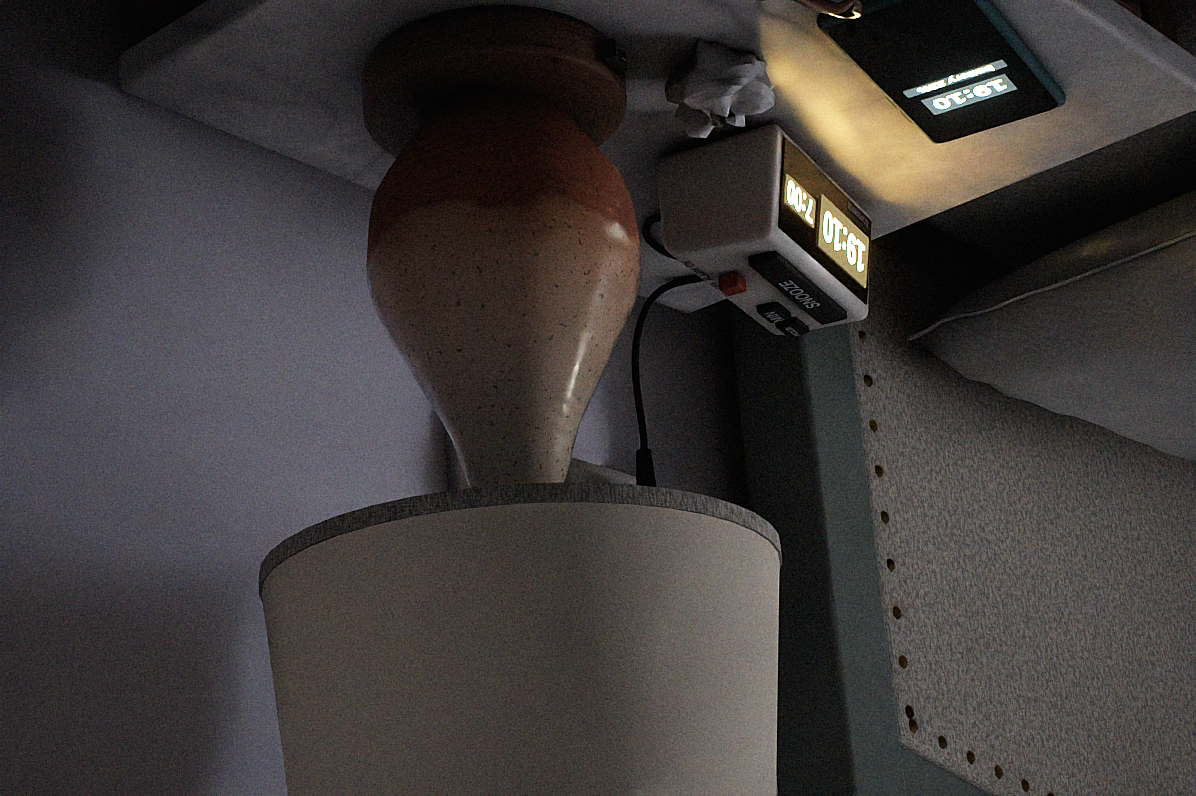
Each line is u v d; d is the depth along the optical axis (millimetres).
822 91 1092
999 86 1079
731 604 882
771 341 1359
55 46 1062
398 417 1168
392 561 856
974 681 1384
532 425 957
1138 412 1422
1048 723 1438
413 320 969
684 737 848
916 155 1166
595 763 828
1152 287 1330
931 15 1010
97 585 985
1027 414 1547
